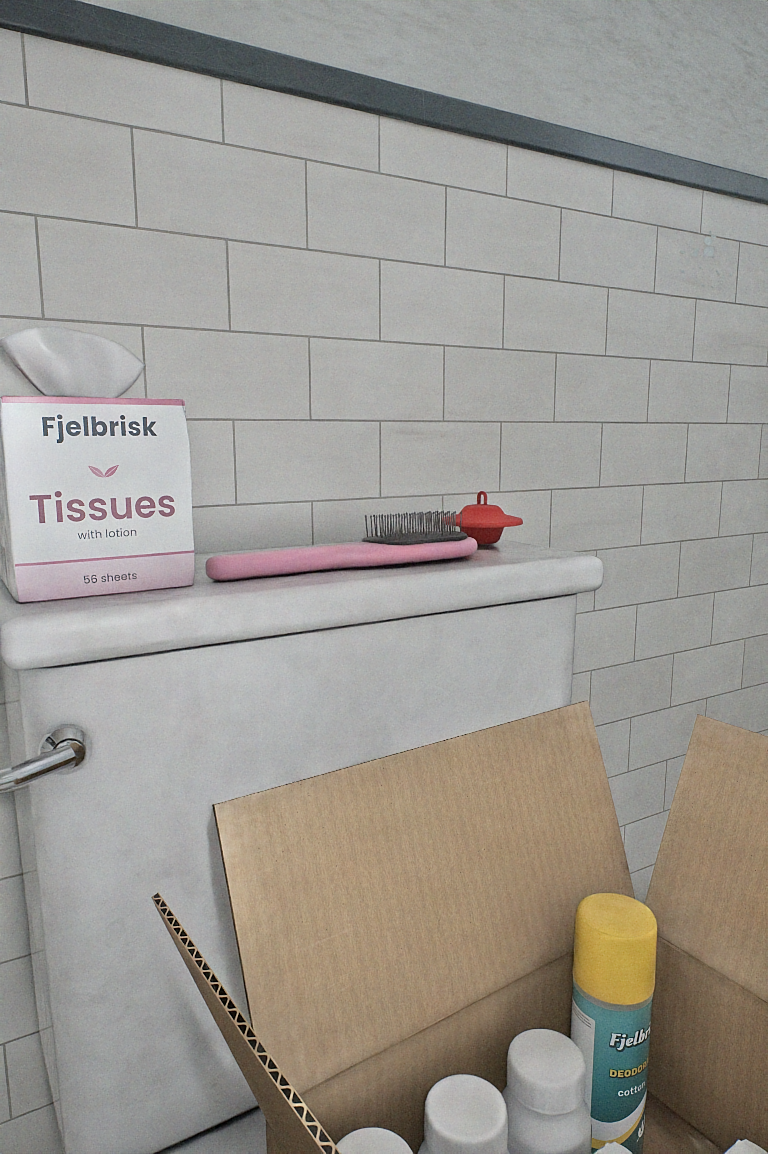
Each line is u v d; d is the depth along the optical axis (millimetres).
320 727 560
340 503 771
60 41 593
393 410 786
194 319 674
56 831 484
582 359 902
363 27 717
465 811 477
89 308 631
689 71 927
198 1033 550
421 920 446
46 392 527
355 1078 409
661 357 966
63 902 493
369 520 791
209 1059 558
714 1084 495
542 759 518
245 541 727
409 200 760
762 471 1099
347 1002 413
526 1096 428
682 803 528
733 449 1061
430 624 595
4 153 586
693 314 983
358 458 774
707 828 511
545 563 640
